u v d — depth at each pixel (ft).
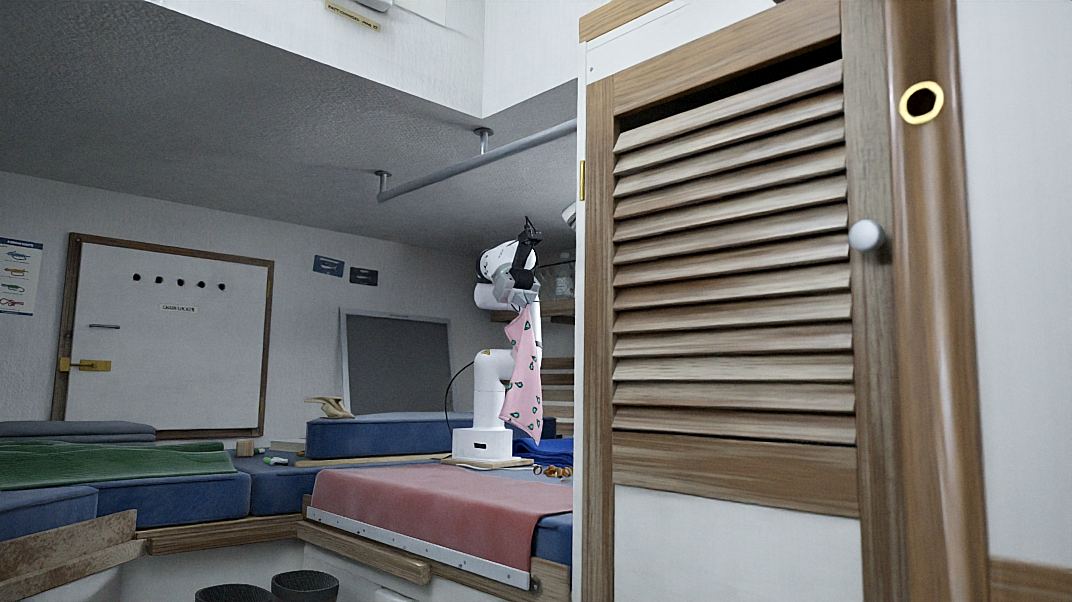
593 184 3.309
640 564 2.916
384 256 8.647
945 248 1.930
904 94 2.049
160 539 4.516
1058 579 1.675
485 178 6.059
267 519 5.061
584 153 3.459
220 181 6.293
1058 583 1.674
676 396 2.854
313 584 4.612
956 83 1.952
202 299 7.046
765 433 2.538
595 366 3.187
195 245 7.146
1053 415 1.731
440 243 8.789
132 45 3.795
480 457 5.688
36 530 3.784
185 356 6.895
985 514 1.810
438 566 3.947
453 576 3.838
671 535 2.817
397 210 7.202
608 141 3.264
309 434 5.659
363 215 7.436
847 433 2.331
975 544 1.810
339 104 4.534
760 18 2.725
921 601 1.891
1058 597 1.672
